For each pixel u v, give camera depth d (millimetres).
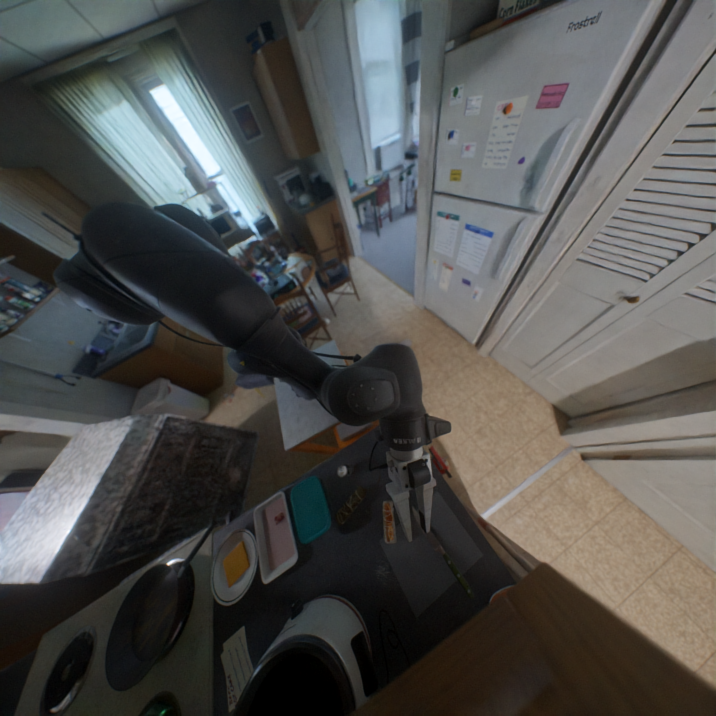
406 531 284
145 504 938
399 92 2819
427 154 1105
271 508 648
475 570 458
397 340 2033
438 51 788
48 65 1578
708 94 434
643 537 931
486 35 639
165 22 1679
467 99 780
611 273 742
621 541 943
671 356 722
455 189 1045
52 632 610
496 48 635
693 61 414
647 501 919
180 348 1898
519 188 797
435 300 1812
